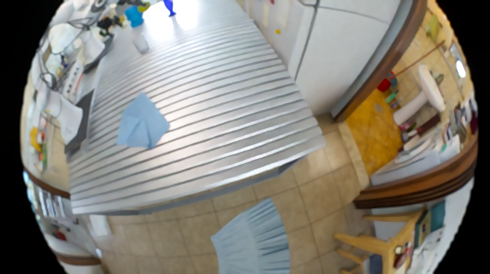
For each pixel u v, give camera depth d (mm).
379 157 1312
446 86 578
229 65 596
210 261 1022
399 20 399
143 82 585
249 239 1092
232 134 497
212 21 726
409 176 723
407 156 812
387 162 1289
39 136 383
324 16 460
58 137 627
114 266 847
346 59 742
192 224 1136
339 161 1313
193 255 1036
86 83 627
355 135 1399
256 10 816
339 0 382
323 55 682
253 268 995
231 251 1051
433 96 694
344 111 1201
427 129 1069
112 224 1061
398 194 637
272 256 1032
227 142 488
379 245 520
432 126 969
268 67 603
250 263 1012
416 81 1095
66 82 716
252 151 478
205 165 463
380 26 497
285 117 516
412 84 1202
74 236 826
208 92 552
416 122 1287
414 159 694
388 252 392
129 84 588
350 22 489
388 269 343
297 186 1250
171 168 458
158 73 595
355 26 511
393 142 1366
